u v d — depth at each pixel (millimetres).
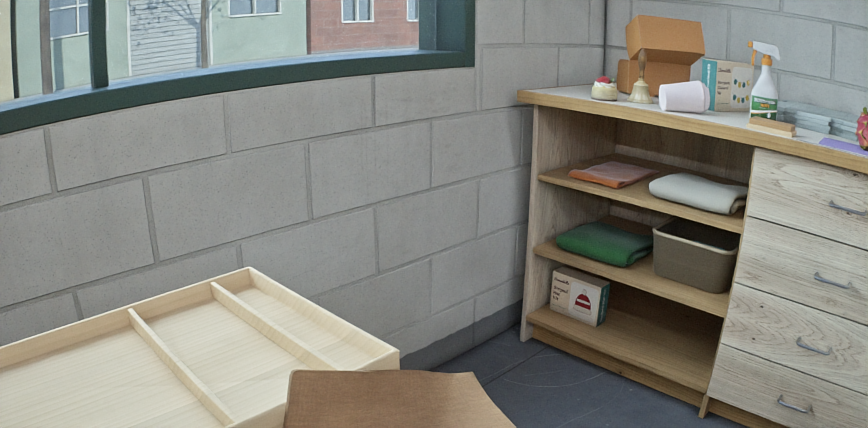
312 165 1428
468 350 2050
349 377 471
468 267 1932
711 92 1556
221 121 1233
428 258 1794
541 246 1993
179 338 556
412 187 1674
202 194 1245
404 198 1668
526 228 2103
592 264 1845
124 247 1140
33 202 977
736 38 1784
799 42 1609
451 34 1705
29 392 439
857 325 1173
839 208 1140
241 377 498
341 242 1549
